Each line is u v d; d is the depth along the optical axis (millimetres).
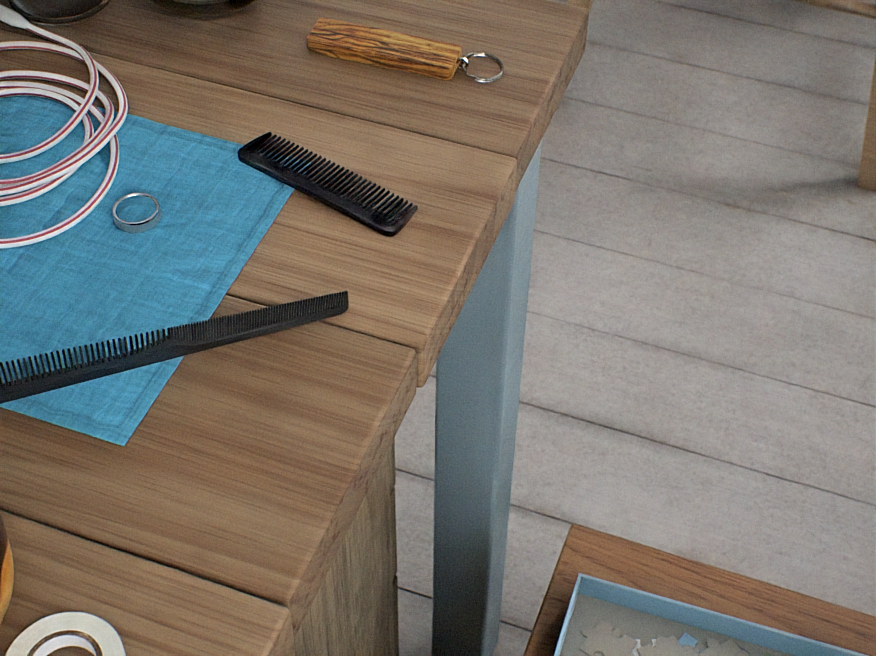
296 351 647
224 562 568
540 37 819
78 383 629
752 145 1926
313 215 711
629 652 865
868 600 1431
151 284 674
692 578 925
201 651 540
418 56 789
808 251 1783
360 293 674
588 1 1857
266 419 619
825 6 1749
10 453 605
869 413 1601
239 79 787
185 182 725
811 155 1914
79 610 552
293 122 762
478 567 1206
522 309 1003
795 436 1576
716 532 1486
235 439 612
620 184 1866
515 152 748
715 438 1573
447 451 1098
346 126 760
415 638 1394
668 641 871
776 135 1941
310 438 612
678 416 1594
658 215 1825
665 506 1508
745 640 874
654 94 2001
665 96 1998
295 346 649
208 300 668
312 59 801
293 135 754
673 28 2112
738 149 1919
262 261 688
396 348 649
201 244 694
